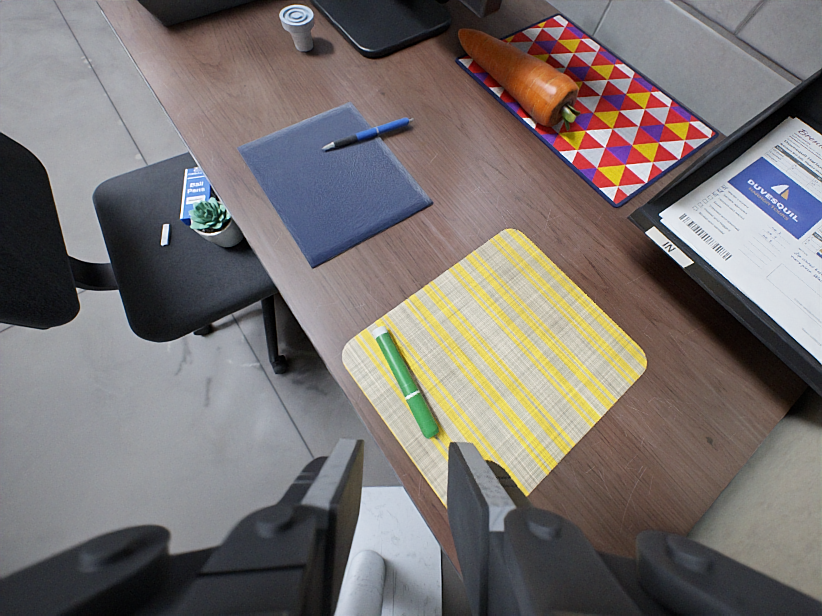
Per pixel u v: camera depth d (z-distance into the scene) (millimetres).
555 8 551
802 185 334
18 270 440
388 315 332
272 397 993
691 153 441
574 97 403
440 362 318
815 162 348
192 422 955
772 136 359
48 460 900
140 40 463
